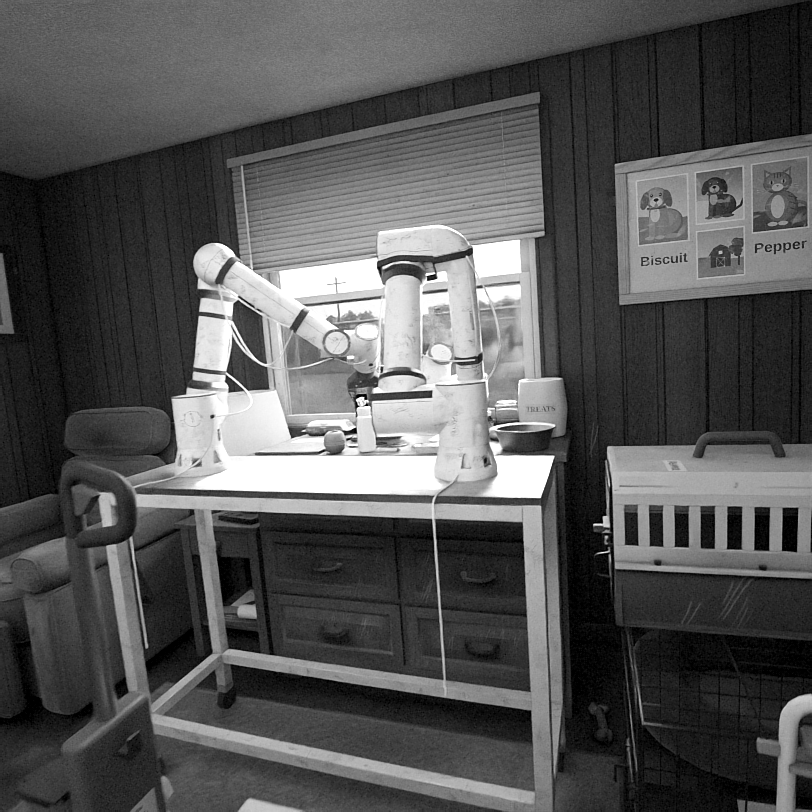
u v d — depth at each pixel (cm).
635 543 119.9
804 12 155.9
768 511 111.3
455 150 190.9
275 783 144.5
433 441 176.8
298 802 137.7
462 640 168.9
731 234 169.2
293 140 212.7
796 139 159.5
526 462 129.0
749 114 163.9
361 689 184.2
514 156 184.6
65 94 179.6
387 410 118.6
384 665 180.4
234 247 227.5
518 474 118.2
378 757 151.6
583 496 195.5
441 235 129.1
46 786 80.8
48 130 205.4
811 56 156.9
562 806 130.8
